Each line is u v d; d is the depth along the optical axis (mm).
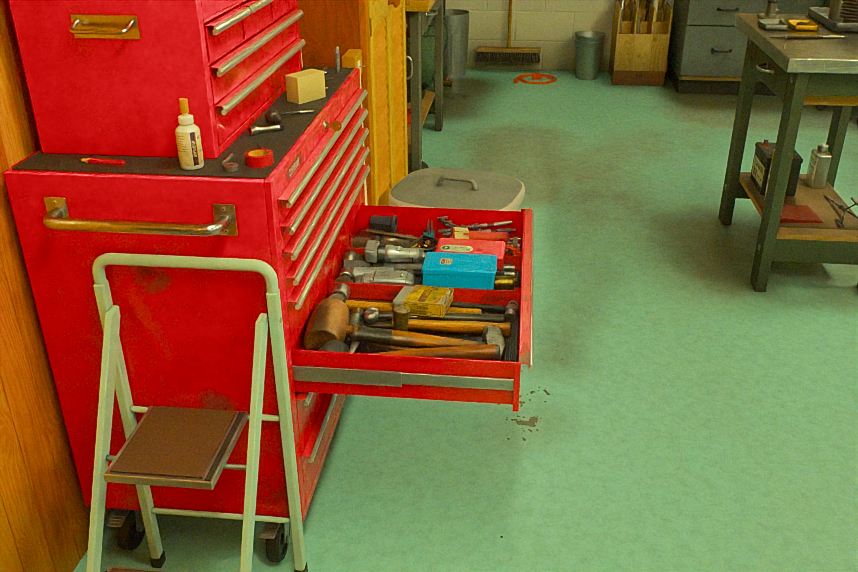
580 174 4173
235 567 1909
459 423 2382
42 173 1517
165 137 1561
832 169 3455
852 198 3041
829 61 2637
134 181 1503
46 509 1773
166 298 1608
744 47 5289
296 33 2077
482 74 5991
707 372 2608
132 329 1650
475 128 4853
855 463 2224
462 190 2606
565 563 1917
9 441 1630
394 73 2865
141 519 1954
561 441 2309
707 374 2598
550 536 1992
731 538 1985
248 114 1742
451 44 5813
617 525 2024
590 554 1941
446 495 2118
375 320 1900
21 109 1617
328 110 1889
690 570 1898
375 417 2408
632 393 2509
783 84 2854
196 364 1672
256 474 1555
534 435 2332
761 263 3022
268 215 1505
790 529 2010
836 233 2997
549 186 4028
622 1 5589
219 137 1580
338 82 2077
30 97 1554
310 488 1889
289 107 1880
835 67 2643
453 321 1893
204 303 1604
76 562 1909
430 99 4585
